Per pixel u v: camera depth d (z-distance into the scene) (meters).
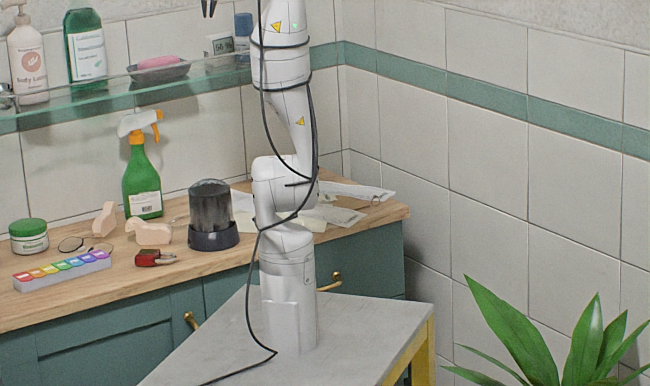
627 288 2.429
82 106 2.752
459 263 2.864
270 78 2.067
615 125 2.363
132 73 2.637
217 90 2.917
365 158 3.092
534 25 2.486
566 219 2.532
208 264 2.560
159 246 2.650
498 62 2.601
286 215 2.755
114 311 2.493
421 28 2.793
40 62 2.564
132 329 2.533
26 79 2.558
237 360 2.229
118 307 2.496
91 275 2.527
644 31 2.266
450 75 2.743
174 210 2.842
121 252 2.630
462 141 2.758
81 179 2.792
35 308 2.395
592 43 2.366
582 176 2.466
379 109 2.997
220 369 2.201
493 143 2.671
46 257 2.626
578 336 2.368
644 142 2.310
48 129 2.725
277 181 2.142
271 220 2.171
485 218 2.749
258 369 2.193
